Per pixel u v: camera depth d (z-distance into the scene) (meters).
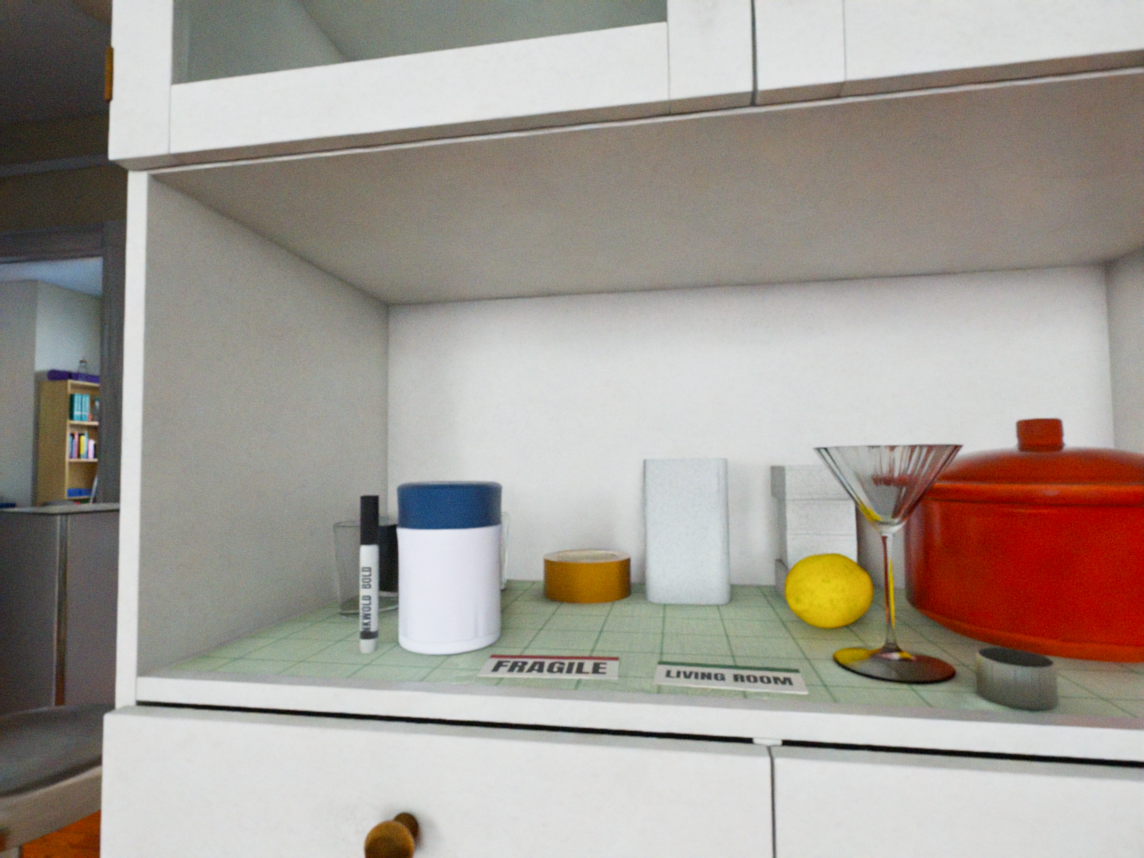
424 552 0.520
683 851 0.382
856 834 0.366
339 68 0.446
